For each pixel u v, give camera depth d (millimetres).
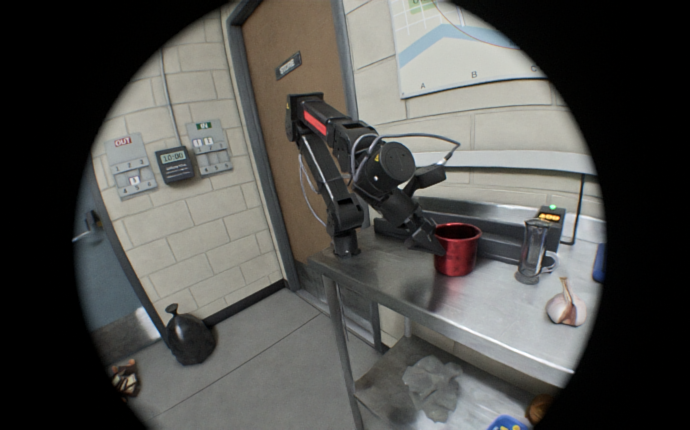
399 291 417
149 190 1323
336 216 507
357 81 783
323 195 545
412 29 566
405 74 642
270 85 1299
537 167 484
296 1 899
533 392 691
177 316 1395
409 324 993
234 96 1531
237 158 1649
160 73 1189
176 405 1148
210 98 1432
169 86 1251
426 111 653
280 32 1061
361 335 1496
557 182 478
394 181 325
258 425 1033
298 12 922
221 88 1459
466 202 655
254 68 1356
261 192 1777
